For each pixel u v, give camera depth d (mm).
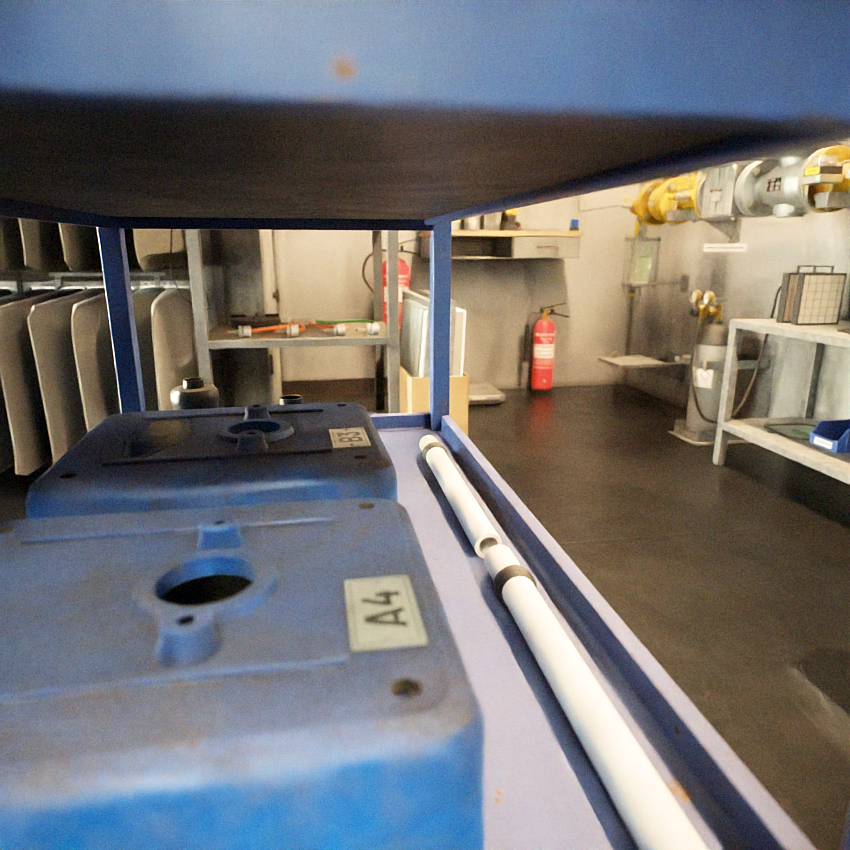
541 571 505
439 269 844
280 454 450
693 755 309
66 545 313
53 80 105
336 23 110
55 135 219
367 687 211
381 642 234
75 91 106
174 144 237
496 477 653
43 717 198
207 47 108
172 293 2195
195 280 1885
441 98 116
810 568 1538
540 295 3440
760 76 125
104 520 342
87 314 1925
